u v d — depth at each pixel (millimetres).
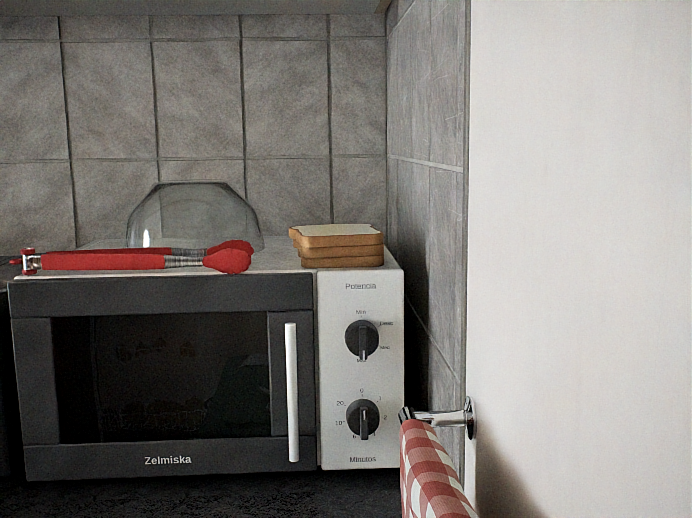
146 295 799
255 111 1220
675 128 260
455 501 439
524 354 454
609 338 322
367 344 802
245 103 1217
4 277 909
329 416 837
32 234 1236
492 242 529
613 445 321
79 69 1193
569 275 371
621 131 305
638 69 288
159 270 830
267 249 978
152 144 1221
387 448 848
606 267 324
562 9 372
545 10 399
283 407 830
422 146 849
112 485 852
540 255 418
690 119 249
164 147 1223
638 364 294
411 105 940
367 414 805
